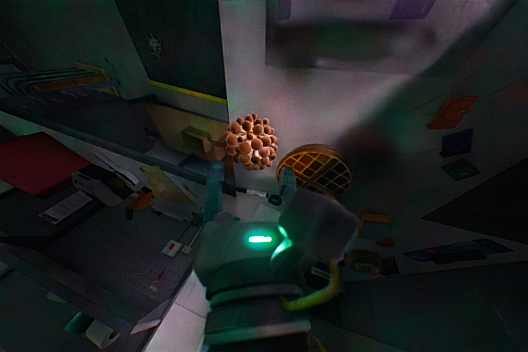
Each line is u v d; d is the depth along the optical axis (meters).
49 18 1.205
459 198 0.264
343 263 0.580
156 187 0.796
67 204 1.046
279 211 0.529
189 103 1.349
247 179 0.452
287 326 0.061
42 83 1.102
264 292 0.068
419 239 0.381
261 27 0.191
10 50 1.663
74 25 1.175
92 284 0.732
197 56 1.025
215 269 0.080
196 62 1.057
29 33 1.391
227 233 0.096
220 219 0.116
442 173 0.244
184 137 1.270
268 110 0.269
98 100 1.071
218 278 0.076
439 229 0.334
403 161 0.252
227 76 0.250
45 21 1.238
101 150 0.691
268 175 0.404
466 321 0.369
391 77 0.183
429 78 0.173
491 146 0.198
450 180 0.248
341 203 0.384
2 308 0.677
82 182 0.805
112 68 1.358
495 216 0.236
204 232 0.094
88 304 0.557
